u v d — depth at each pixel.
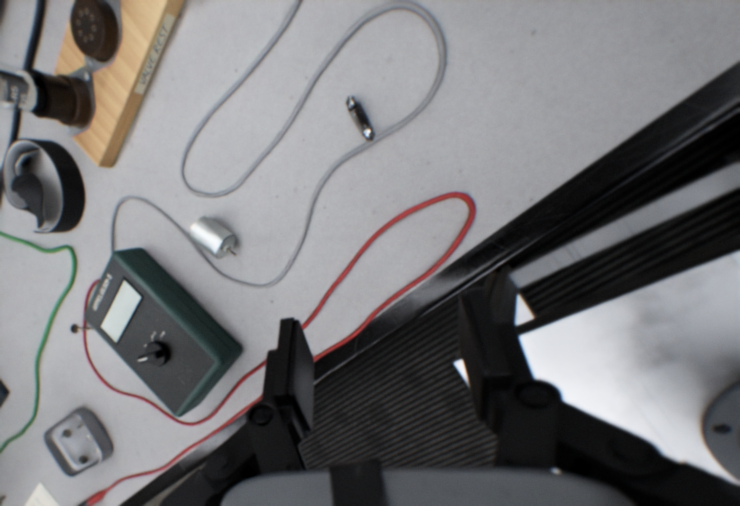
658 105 0.233
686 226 0.822
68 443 0.602
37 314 0.554
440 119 0.277
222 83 0.339
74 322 0.522
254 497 0.123
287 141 0.328
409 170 0.293
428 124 0.281
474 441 1.117
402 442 1.215
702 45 0.223
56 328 0.544
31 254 0.522
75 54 0.378
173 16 0.337
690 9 0.222
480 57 0.260
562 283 0.927
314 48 0.300
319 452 1.369
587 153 0.250
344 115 0.303
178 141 0.374
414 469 0.117
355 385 1.232
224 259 0.388
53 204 0.476
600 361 0.410
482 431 1.100
